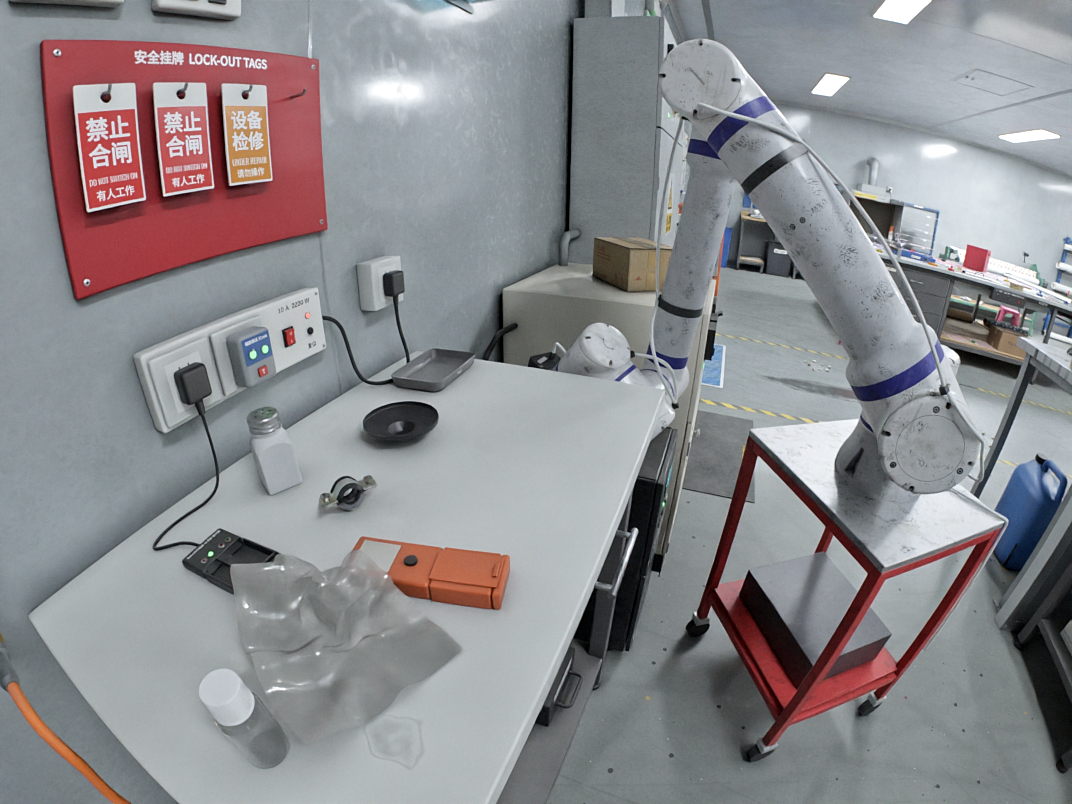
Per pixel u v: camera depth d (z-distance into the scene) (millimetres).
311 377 730
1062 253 5063
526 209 1373
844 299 579
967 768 805
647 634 1353
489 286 1258
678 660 1265
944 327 4107
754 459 1032
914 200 5964
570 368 909
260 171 511
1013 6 1474
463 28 851
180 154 400
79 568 389
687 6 3071
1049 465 1316
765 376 3162
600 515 517
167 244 435
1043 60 1889
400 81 736
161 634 334
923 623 1275
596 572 457
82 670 280
